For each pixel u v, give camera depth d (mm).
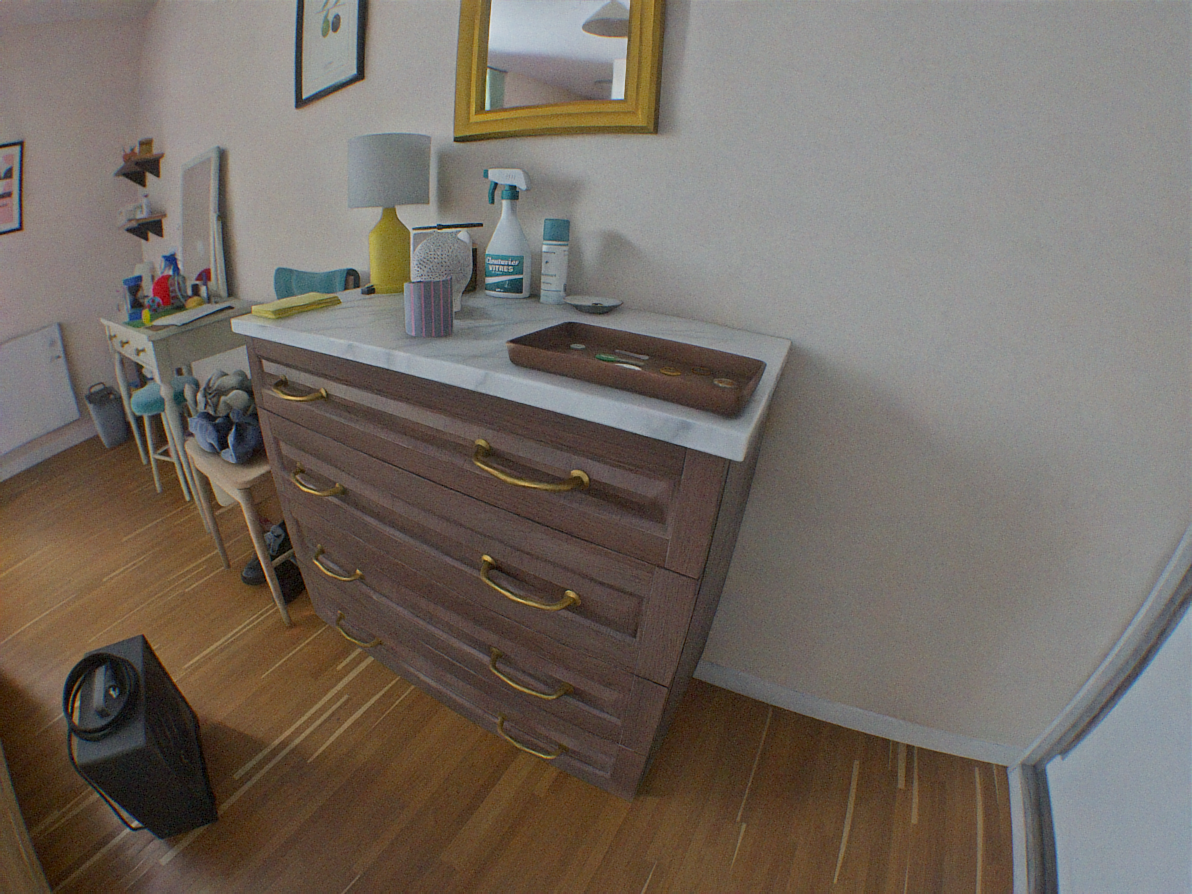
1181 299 376
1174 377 422
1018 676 739
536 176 848
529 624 652
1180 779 280
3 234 1131
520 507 569
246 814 672
